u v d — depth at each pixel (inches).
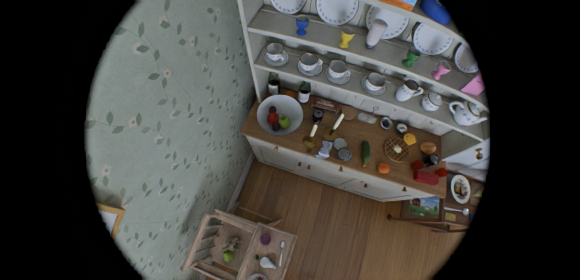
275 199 71.07
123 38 13.92
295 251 63.88
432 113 31.74
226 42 31.75
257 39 32.58
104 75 13.35
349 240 65.68
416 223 58.59
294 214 69.07
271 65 33.80
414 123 45.11
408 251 63.78
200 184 38.97
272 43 33.77
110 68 13.77
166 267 32.32
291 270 61.24
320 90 46.40
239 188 69.29
